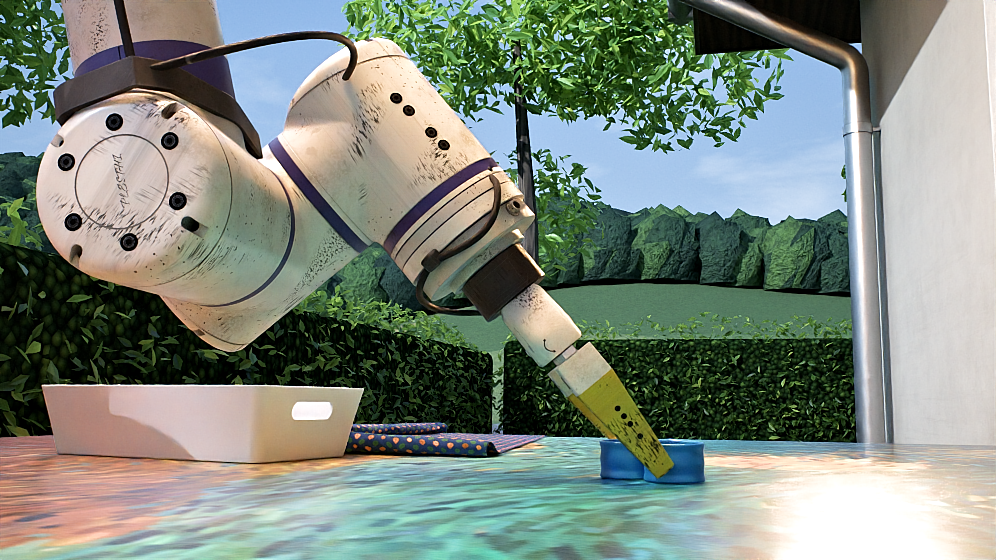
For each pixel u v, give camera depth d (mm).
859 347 2846
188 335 4220
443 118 626
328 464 741
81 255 459
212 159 463
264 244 535
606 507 456
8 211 3642
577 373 583
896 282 2748
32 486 532
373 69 618
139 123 465
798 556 314
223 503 455
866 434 2803
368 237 641
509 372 9436
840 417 8606
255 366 4827
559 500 486
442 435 1344
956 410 2089
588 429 9171
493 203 603
